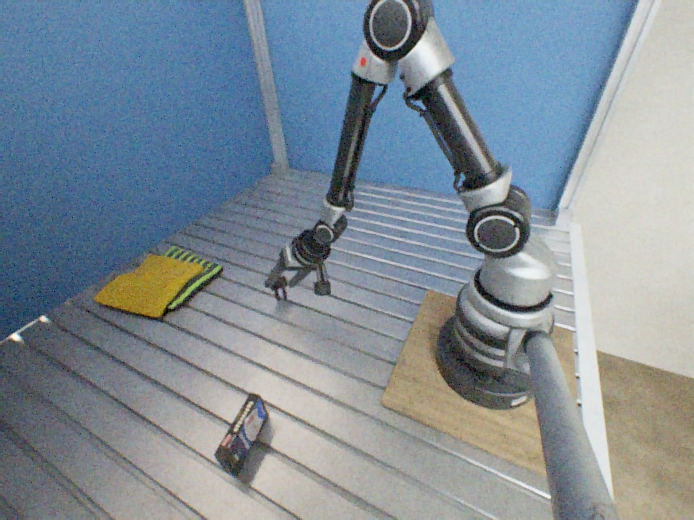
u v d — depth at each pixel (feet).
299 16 3.354
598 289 4.352
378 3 1.032
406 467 1.549
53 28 2.134
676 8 2.693
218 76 3.343
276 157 4.404
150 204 3.013
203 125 3.320
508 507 1.410
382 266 2.751
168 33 2.796
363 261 2.817
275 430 1.713
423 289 2.547
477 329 1.528
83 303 2.553
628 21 2.333
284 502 1.460
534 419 1.648
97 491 1.527
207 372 2.026
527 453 1.527
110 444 1.694
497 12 2.648
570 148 2.958
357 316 2.319
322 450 1.625
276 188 4.056
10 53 1.987
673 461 3.697
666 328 4.247
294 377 1.956
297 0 3.274
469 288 1.579
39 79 2.131
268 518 1.417
